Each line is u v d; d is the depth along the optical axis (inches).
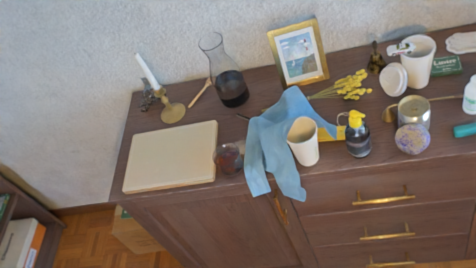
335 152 49.21
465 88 49.30
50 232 91.63
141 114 61.86
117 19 56.14
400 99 50.90
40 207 88.99
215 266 71.38
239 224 59.57
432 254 65.41
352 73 55.25
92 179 86.34
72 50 60.40
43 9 55.27
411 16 54.78
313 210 55.92
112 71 63.30
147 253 86.19
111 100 68.16
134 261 85.97
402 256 66.28
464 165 47.33
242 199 54.46
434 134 47.05
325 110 53.05
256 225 59.68
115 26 57.01
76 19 56.32
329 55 58.19
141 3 54.16
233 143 54.11
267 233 61.51
